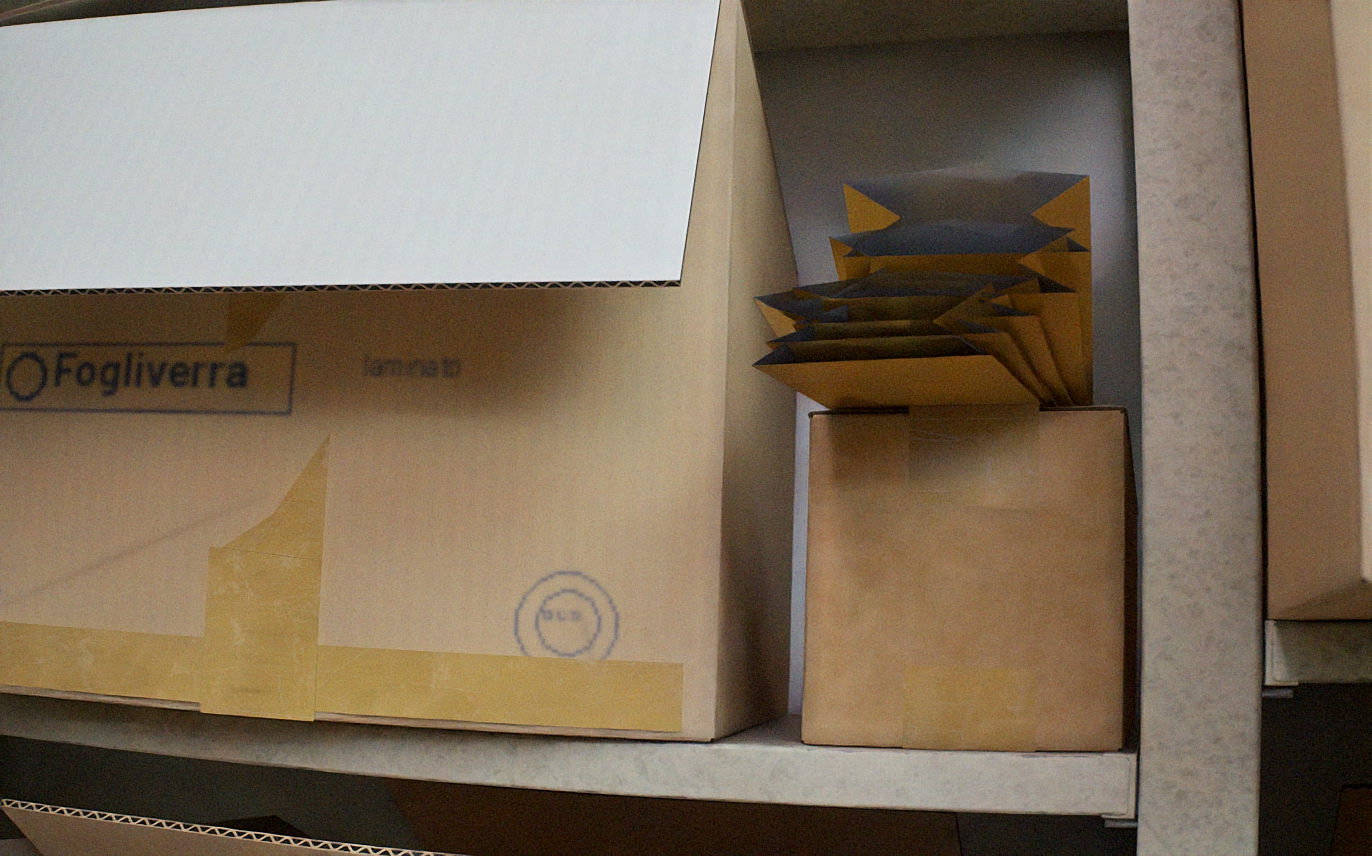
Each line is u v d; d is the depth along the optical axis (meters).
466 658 0.579
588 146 0.551
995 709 0.552
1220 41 0.554
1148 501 0.535
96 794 1.266
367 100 0.583
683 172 0.537
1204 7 0.558
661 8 0.607
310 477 0.598
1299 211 0.430
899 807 0.543
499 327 0.600
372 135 0.568
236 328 0.612
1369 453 0.335
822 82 1.186
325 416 0.601
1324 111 0.372
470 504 0.590
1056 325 0.509
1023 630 0.555
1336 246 0.362
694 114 0.559
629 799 0.803
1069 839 1.042
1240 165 0.545
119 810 1.257
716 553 0.577
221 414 0.606
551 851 0.859
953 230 0.503
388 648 0.584
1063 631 0.550
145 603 0.598
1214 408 0.534
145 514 0.603
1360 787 0.725
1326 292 0.383
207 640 0.592
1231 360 0.535
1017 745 0.547
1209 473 0.530
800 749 0.557
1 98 0.614
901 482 0.576
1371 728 0.995
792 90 1.191
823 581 0.578
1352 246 0.343
